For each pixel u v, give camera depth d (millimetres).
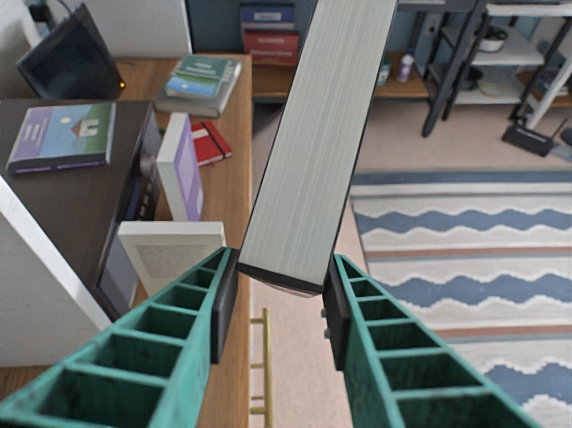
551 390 1249
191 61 900
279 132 104
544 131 2208
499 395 55
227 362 482
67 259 415
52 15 883
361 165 1949
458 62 1779
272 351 1297
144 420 55
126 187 500
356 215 1715
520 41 2129
